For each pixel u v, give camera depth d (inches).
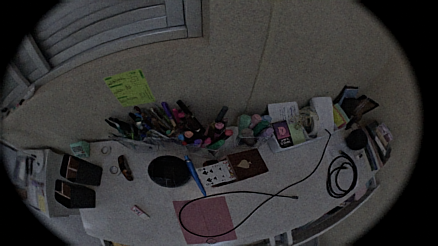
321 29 5.52
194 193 12.04
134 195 11.39
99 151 14.14
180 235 8.50
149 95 10.40
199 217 10.19
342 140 15.03
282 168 13.45
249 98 12.81
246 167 12.19
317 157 13.86
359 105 14.68
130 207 10.31
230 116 15.53
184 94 11.12
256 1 4.14
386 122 10.30
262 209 10.53
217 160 13.73
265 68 9.28
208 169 12.29
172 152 14.93
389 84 8.15
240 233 8.67
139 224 8.94
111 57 7.36
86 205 7.99
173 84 9.88
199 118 14.87
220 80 10.30
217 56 8.15
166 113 11.99
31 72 5.36
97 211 8.95
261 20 5.54
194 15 6.52
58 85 6.23
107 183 11.86
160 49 7.18
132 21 7.16
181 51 7.35
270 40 6.85
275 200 11.08
